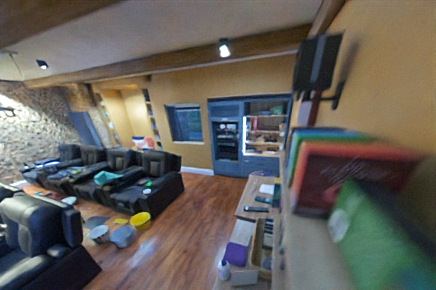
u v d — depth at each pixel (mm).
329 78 534
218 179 3115
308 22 1222
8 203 1161
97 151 2938
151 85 2848
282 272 411
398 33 317
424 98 245
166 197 2226
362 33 464
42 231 1082
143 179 2468
